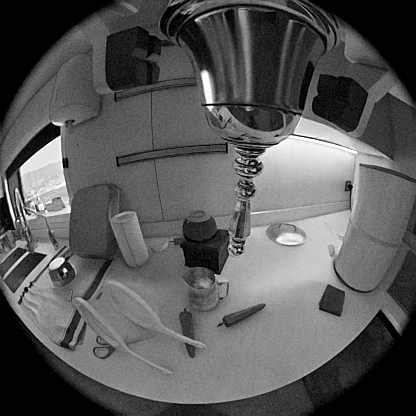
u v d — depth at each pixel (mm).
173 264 489
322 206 745
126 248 426
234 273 436
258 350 190
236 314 268
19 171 508
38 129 322
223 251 459
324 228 623
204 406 250
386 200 159
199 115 522
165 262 499
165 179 600
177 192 627
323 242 515
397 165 304
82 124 431
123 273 425
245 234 70
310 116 242
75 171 506
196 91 480
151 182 596
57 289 250
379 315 127
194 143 563
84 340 145
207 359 181
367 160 563
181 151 554
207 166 604
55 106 208
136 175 575
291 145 608
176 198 636
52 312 156
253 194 55
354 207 290
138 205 623
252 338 222
